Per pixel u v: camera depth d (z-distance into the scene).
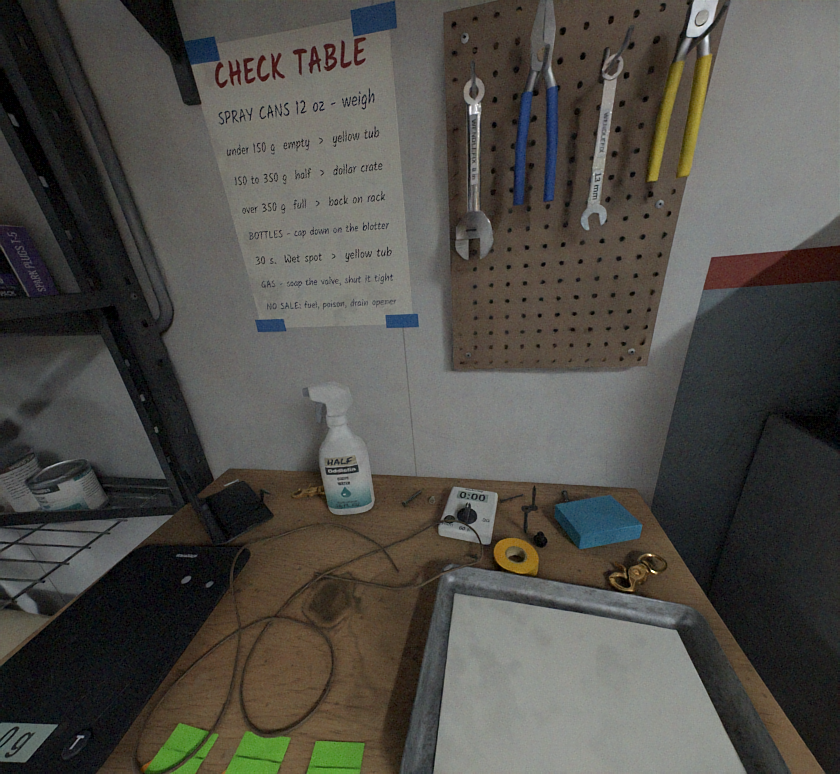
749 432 0.588
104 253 0.590
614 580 0.467
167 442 0.778
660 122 0.408
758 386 0.558
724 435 0.597
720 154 0.459
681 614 0.414
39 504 0.691
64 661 0.413
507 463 0.692
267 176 0.560
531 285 0.532
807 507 0.497
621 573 0.473
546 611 0.434
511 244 0.515
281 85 0.510
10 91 0.550
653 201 0.468
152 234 0.634
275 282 0.626
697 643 0.396
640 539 0.534
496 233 0.513
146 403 0.732
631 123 0.442
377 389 0.678
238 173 0.566
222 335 0.691
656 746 0.322
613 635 0.405
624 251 0.495
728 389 0.567
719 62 0.430
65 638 0.438
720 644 0.399
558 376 0.605
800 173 0.455
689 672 0.371
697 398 0.580
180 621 0.441
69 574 1.115
